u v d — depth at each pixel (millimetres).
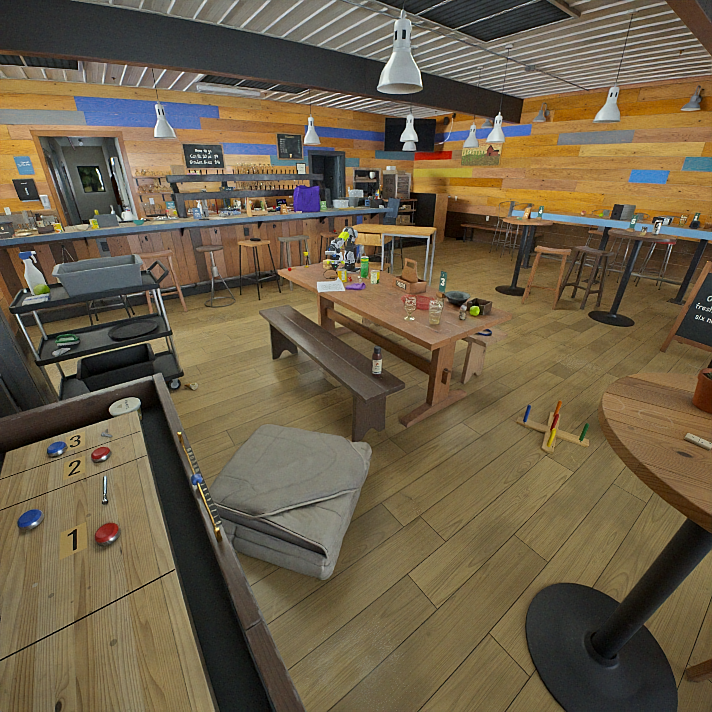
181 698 569
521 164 7539
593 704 1043
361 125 8563
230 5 3265
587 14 3305
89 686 575
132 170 6206
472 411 2501
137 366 2508
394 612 1328
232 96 6680
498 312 2245
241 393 2700
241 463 1640
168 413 1229
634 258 3773
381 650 1214
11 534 835
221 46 3768
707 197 5251
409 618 1309
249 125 7076
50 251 3777
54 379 2864
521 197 7759
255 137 7238
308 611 1330
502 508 1760
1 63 4112
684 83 5054
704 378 788
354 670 1159
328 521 1388
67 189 8271
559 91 6408
